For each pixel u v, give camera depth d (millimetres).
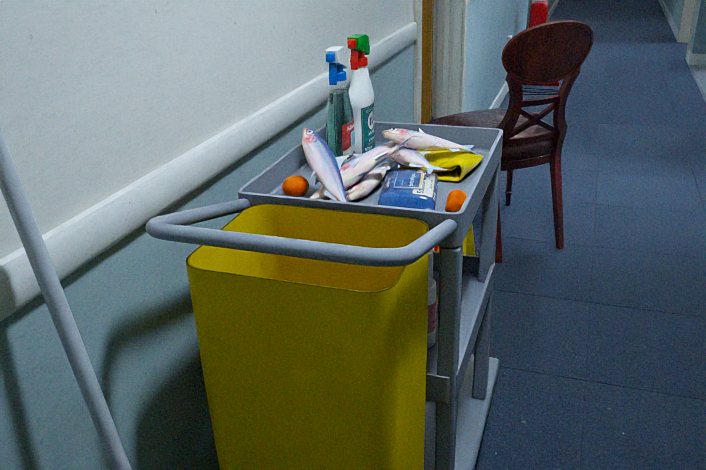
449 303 1199
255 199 1238
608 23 8711
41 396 938
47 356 940
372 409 1002
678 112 4892
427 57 3589
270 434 1093
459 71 3617
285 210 1210
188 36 1178
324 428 1048
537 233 3151
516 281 2751
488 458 1868
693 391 2093
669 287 2666
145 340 1157
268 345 1014
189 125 1212
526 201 3500
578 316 2500
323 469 1087
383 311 934
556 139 2854
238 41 1344
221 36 1282
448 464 1355
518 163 2827
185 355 1285
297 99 1604
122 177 1051
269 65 1484
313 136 1331
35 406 929
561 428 1965
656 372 2185
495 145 1443
